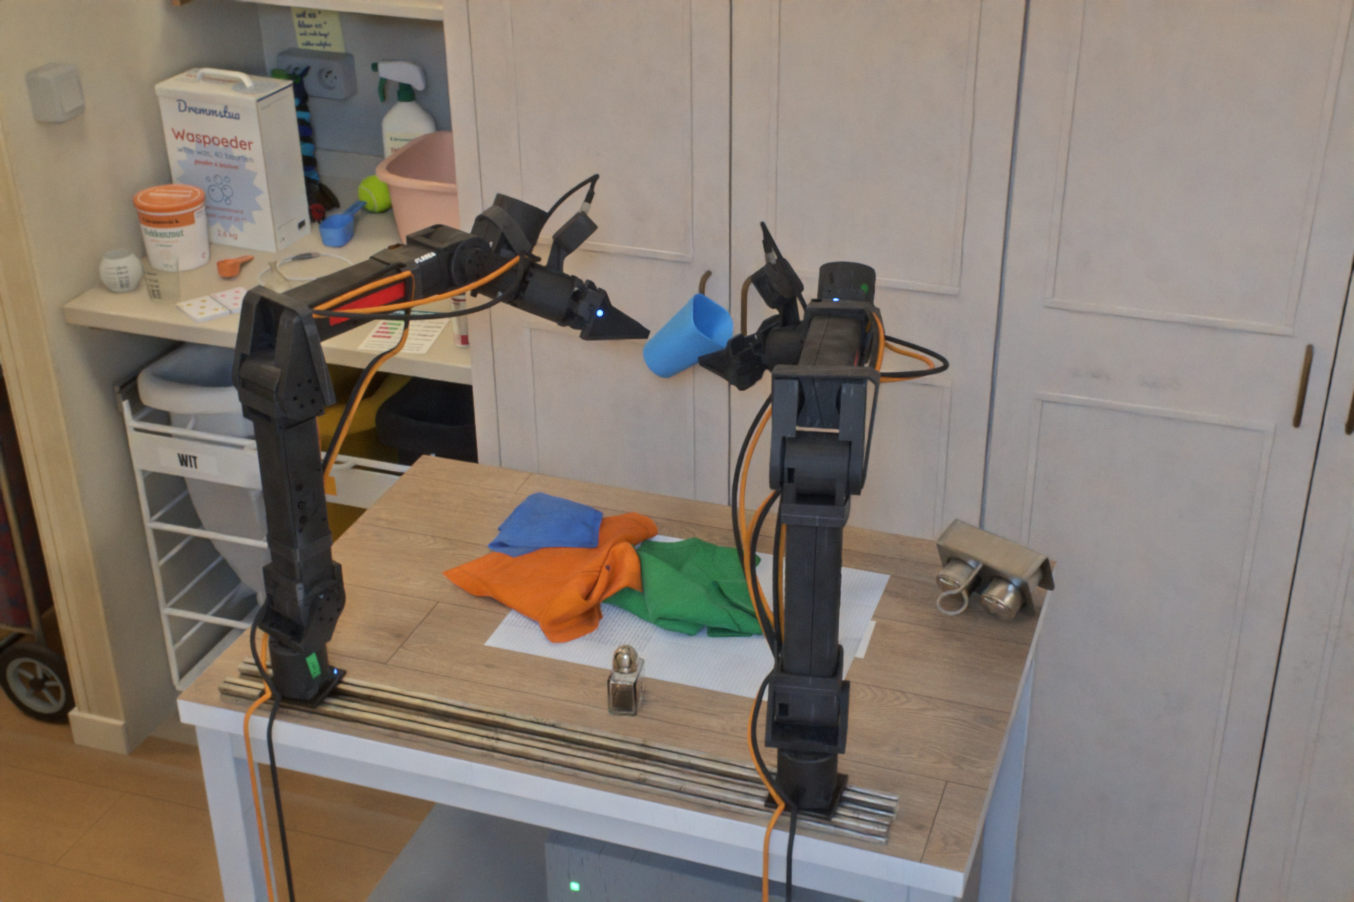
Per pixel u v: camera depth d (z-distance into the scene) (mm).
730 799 1777
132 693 3130
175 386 2863
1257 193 2044
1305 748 2361
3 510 3083
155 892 2841
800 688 1705
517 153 2335
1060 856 2582
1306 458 2173
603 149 2294
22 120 2638
